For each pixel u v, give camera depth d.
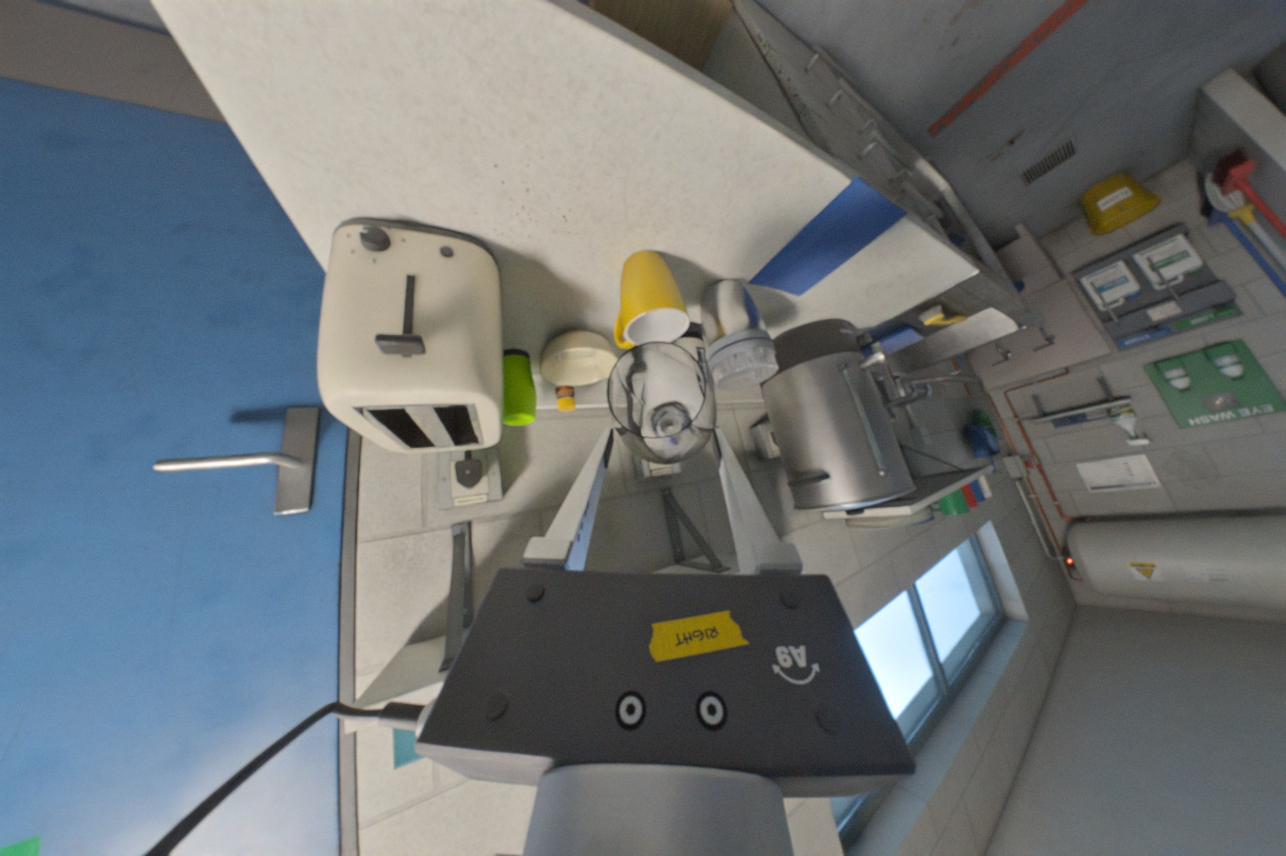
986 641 1.355
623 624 0.090
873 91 0.972
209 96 0.553
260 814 0.331
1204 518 1.369
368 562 0.464
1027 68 0.949
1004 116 1.108
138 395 0.396
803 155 0.305
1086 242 1.778
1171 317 1.470
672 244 0.395
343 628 0.425
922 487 1.002
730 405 0.938
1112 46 0.902
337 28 0.164
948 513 0.992
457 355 0.276
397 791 0.392
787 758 0.063
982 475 1.129
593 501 0.162
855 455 0.595
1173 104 1.124
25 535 0.312
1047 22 0.827
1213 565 1.243
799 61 0.631
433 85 0.200
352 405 0.255
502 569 0.105
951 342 1.217
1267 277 1.259
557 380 0.599
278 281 0.522
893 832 0.748
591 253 0.384
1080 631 1.632
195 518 0.389
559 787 0.059
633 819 0.050
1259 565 1.139
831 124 0.538
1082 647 1.514
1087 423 1.830
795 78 0.545
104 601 0.328
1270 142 0.945
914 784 0.856
